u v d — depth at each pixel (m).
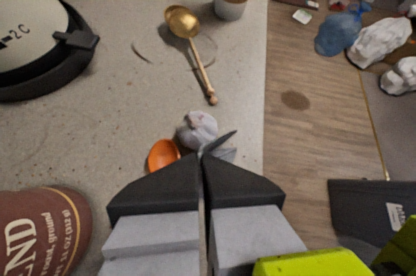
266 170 1.092
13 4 0.121
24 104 0.161
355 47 1.515
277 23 1.709
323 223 1.013
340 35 1.779
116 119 0.168
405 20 1.247
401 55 1.591
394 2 2.234
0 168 0.138
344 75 1.546
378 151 1.271
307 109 1.333
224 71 0.212
